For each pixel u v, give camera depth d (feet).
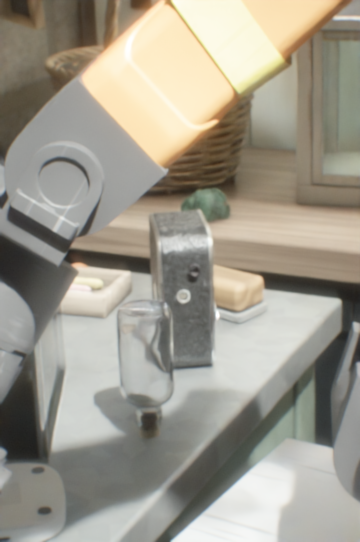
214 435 3.105
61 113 1.863
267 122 5.247
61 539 2.674
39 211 1.877
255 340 3.637
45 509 2.688
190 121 1.863
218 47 1.833
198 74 1.848
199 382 3.383
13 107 5.175
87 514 2.766
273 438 3.753
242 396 3.294
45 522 2.655
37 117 1.868
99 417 3.207
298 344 3.608
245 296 3.755
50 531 2.672
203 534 2.513
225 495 2.653
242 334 3.682
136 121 1.857
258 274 4.281
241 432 3.261
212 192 4.470
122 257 4.487
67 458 3.009
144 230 4.340
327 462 2.772
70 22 5.483
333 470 2.737
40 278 2.002
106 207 1.907
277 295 3.966
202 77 1.849
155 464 2.967
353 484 2.030
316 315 3.800
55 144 1.857
